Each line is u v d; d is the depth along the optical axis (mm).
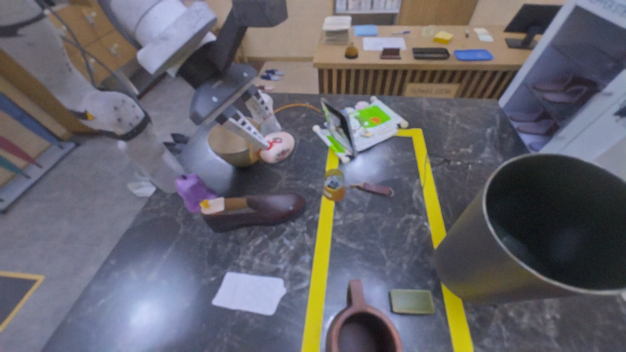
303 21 2645
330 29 1328
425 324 488
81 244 1483
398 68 1231
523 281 299
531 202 459
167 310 523
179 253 607
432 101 1000
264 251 602
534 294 317
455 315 496
